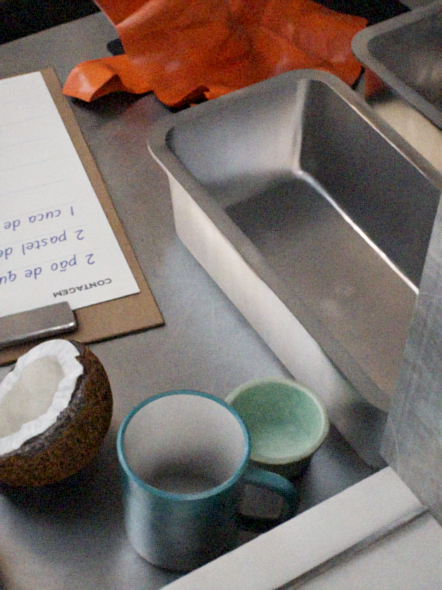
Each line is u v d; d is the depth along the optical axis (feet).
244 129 3.171
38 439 2.492
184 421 2.565
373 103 3.363
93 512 2.655
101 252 3.155
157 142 2.982
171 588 1.998
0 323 2.949
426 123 3.180
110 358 2.945
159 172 3.391
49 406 2.746
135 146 3.460
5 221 3.218
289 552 2.052
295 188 3.349
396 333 3.015
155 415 2.522
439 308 1.828
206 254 3.063
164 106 3.583
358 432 2.700
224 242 2.910
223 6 3.473
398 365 2.947
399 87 3.167
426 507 2.100
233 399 2.737
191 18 3.479
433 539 2.077
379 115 3.086
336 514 2.106
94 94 3.524
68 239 3.182
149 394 2.878
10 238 3.177
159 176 3.380
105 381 2.608
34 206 3.259
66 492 2.686
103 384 2.593
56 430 2.483
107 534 2.619
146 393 2.879
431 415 1.973
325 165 3.302
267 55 3.659
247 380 2.917
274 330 2.880
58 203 3.270
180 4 3.438
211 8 3.459
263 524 2.534
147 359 2.948
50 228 3.207
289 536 2.073
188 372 2.926
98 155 3.429
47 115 3.513
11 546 2.588
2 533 2.608
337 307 3.065
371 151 3.096
